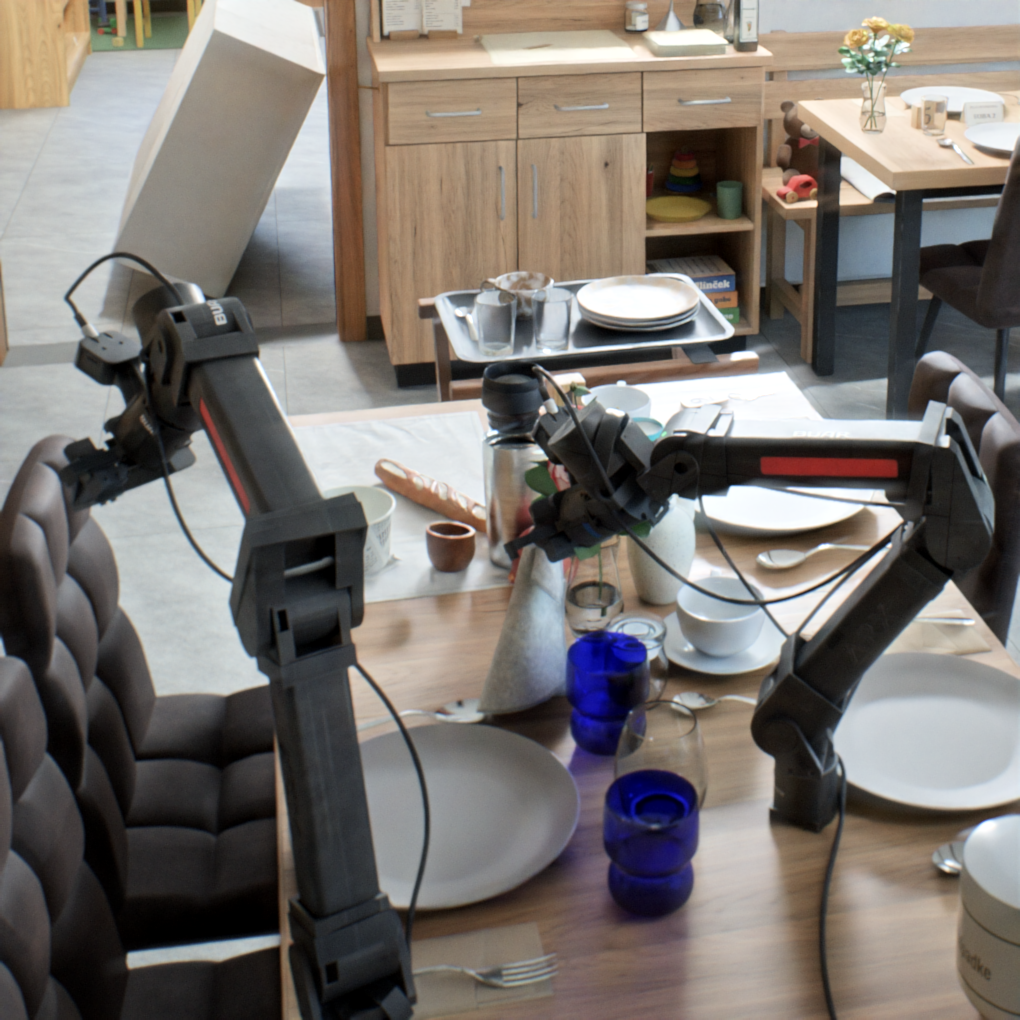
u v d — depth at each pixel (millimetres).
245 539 1226
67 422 4234
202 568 3535
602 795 1633
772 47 4800
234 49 4931
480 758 1669
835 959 1423
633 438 1553
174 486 3899
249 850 1974
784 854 1552
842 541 2131
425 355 4393
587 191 4393
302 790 1255
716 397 2547
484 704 1716
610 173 4397
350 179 4670
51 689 1821
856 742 1707
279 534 1226
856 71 4029
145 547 3619
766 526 2143
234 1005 1745
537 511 1633
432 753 1674
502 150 4311
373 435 2420
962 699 1782
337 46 4574
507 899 1490
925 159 3916
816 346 4560
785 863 1540
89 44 8518
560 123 4331
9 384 4463
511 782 1635
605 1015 1360
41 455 2041
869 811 1613
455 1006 1365
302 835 1260
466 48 4448
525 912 1474
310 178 6397
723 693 1802
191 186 4995
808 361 4667
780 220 4923
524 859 1524
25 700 1612
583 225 4413
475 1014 1359
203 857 1972
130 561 3560
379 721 1718
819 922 1461
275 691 1274
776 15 4875
